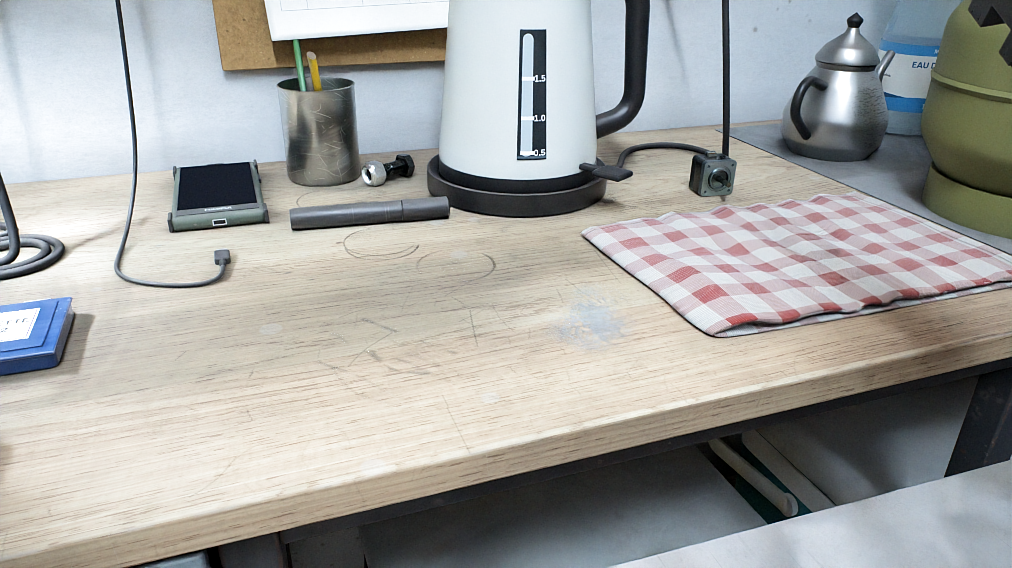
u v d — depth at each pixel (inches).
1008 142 23.93
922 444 34.32
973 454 23.95
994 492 15.35
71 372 17.17
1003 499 15.17
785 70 39.74
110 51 28.45
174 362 17.63
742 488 40.23
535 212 26.47
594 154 28.09
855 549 13.88
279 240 24.34
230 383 16.88
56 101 28.52
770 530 14.28
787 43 39.06
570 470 17.24
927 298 21.23
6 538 12.61
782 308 19.88
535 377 17.32
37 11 27.11
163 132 30.30
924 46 35.58
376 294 20.99
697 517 30.27
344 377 17.19
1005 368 22.50
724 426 18.49
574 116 26.32
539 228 25.69
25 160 28.99
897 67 36.53
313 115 27.85
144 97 29.52
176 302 20.35
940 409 36.84
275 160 32.34
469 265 22.85
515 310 20.27
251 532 13.75
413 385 16.94
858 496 32.12
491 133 25.94
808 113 32.85
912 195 29.36
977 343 19.30
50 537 12.65
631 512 30.46
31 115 28.42
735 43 37.96
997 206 25.36
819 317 20.08
